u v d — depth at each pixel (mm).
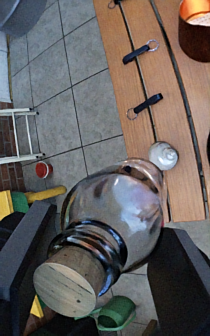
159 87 375
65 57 1438
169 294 51
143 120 401
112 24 413
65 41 1427
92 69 1317
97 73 1300
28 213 53
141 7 370
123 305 1250
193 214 363
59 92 1498
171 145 375
